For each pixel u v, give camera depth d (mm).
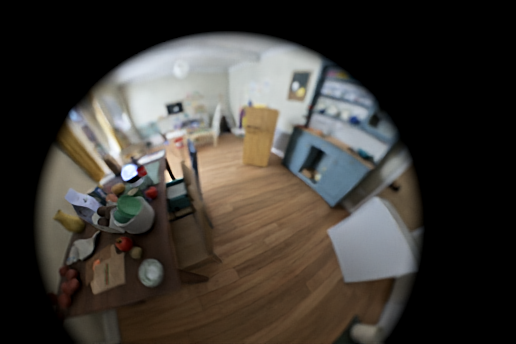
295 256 1055
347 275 832
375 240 567
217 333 699
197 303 838
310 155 1488
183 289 901
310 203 1479
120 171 719
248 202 1472
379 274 482
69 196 233
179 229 745
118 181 665
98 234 391
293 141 1540
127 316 697
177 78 1747
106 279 279
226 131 3752
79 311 186
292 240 1157
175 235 719
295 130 1380
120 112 1641
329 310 715
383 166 656
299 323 700
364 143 746
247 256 1077
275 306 809
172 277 309
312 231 1213
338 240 1031
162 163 740
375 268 532
